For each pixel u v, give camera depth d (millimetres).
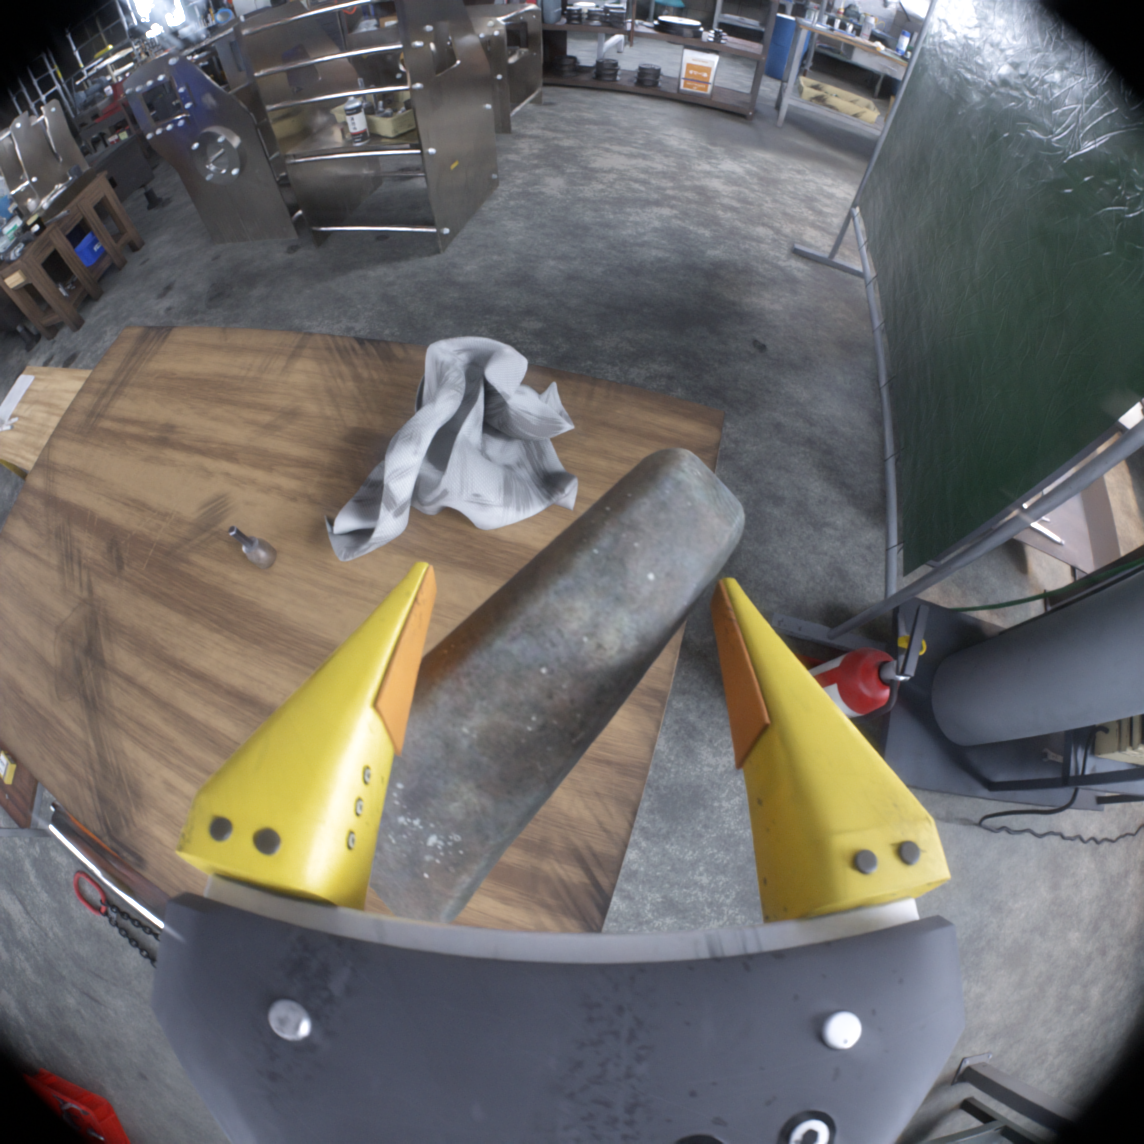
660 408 491
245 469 464
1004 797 938
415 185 2034
